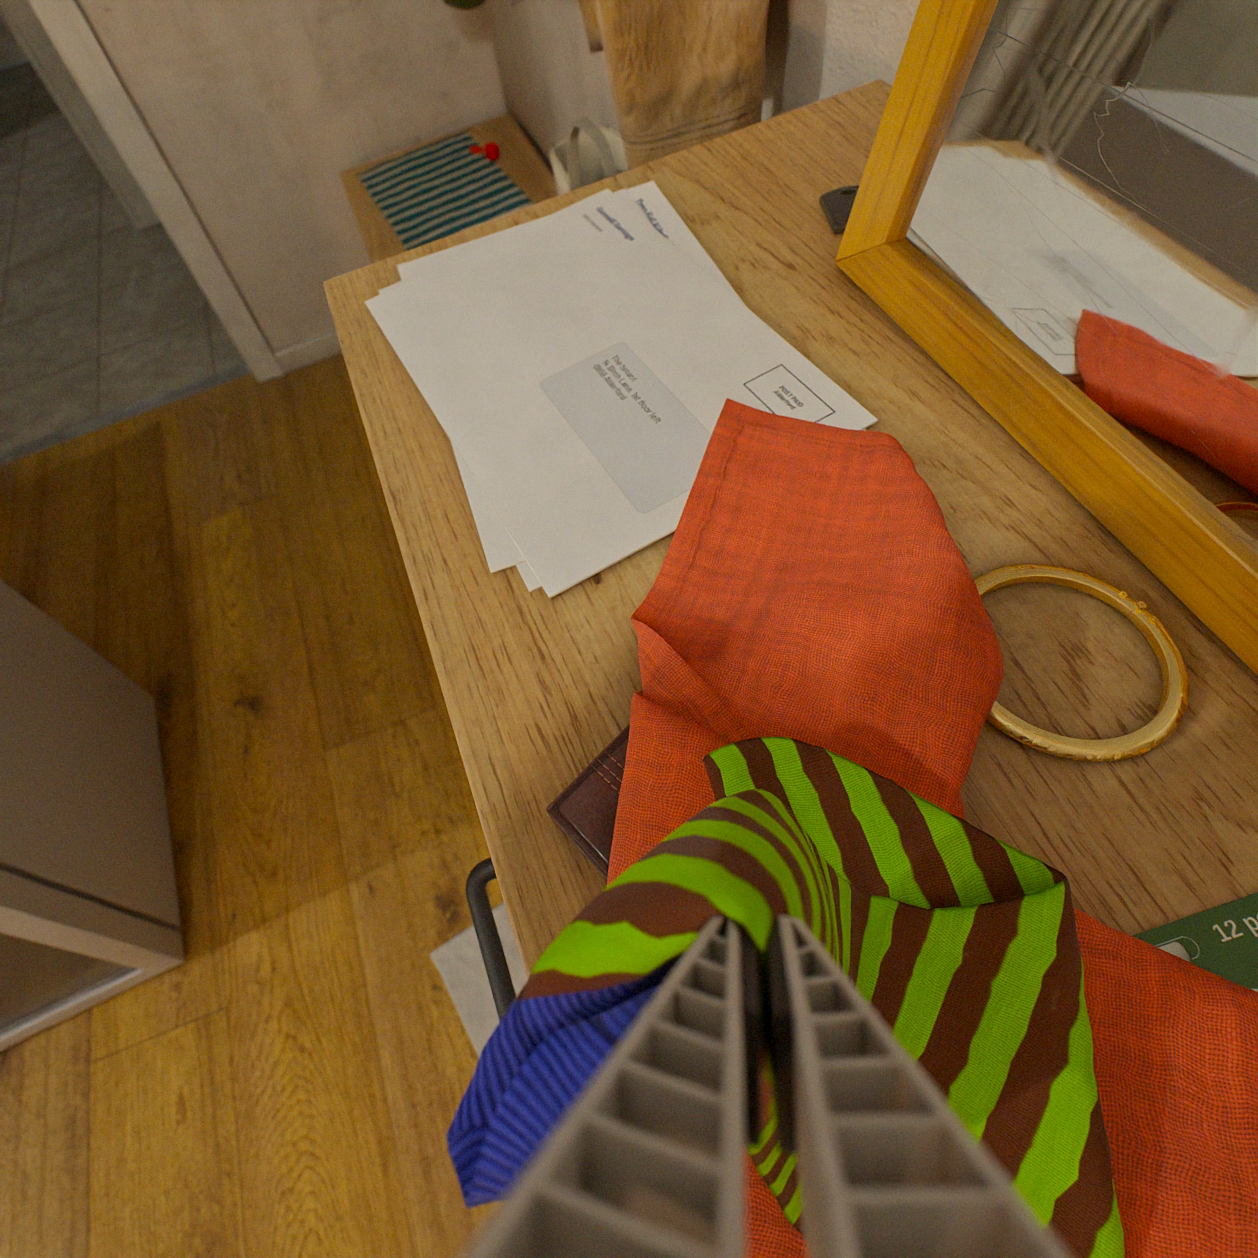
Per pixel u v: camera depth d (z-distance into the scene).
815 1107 0.071
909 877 0.228
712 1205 0.062
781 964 0.104
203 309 2.169
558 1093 0.131
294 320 1.859
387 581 1.527
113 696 1.308
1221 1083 0.201
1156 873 0.238
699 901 0.123
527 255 0.464
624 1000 0.141
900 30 0.502
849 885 0.219
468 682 0.316
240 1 1.374
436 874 1.196
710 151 0.498
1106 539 0.302
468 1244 0.944
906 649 0.266
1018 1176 0.194
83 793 1.107
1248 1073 0.201
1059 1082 0.197
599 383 0.393
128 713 1.333
